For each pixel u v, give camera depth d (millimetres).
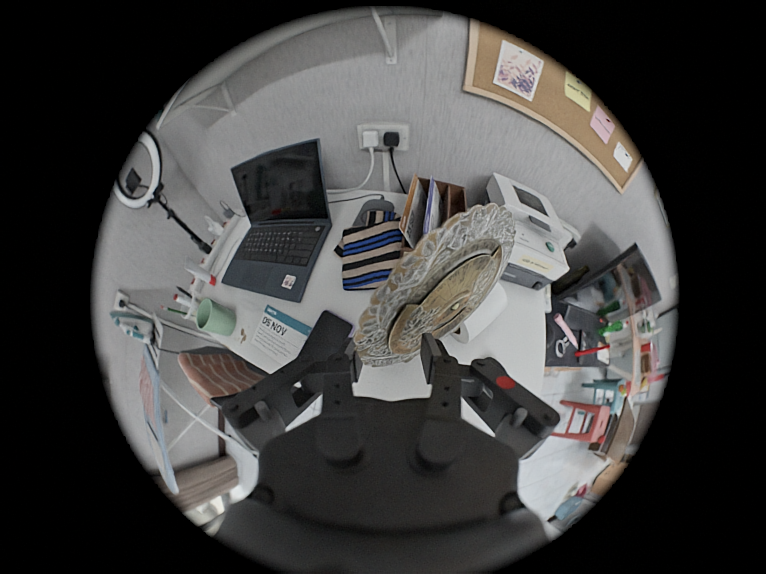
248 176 290
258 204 366
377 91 192
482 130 227
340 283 359
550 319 499
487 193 334
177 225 407
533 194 267
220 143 254
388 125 261
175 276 475
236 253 397
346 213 434
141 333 174
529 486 486
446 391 57
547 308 483
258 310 345
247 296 359
